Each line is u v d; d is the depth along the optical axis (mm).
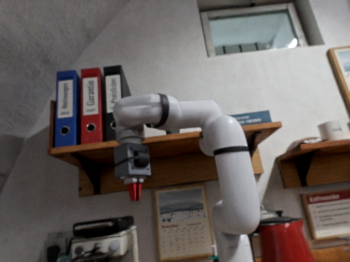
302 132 1148
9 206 1041
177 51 1287
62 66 1191
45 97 1169
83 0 1105
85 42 1265
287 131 1149
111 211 1036
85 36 1240
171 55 1279
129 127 611
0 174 953
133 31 1326
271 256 667
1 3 801
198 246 965
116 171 598
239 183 498
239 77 1239
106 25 1337
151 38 1312
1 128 980
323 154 1074
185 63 1264
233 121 552
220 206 556
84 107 870
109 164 1069
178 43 1302
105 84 900
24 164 1098
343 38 1314
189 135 828
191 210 1007
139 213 1034
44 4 945
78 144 862
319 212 1005
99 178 1050
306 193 1030
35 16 933
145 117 582
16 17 866
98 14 1231
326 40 1310
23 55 961
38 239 1001
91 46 1296
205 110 652
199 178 1050
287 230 669
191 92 1212
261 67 1257
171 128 655
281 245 659
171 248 962
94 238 635
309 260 648
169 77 1238
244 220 481
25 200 1049
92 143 819
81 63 1263
